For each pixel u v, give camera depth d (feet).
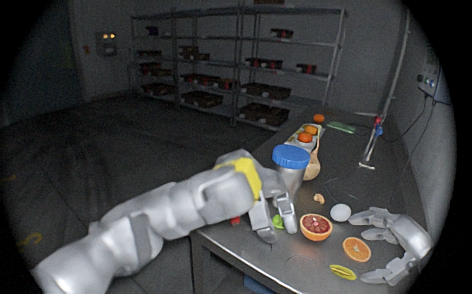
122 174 6.842
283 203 1.195
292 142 2.932
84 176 6.581
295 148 1.718
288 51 9.999
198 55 10.835
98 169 7.005
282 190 1.111
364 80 8.526
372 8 7.262
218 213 0.718
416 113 2.986
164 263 4.128
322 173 2.309
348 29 8.134
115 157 7.799
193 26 12.286
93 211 5.242
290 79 10.471
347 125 3.826
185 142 9.284
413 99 3.341
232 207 0.710
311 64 8.724
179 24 13.210
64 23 11.742
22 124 10.408
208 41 12.442
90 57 13.670
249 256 1.348
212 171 0.763
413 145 2.743
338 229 1.575
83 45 12.971
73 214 5.064
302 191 2.001
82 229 4.675
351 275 1.212
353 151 2.864
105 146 8.552
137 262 0.726
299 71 8.271
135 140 9.210
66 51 12.718
